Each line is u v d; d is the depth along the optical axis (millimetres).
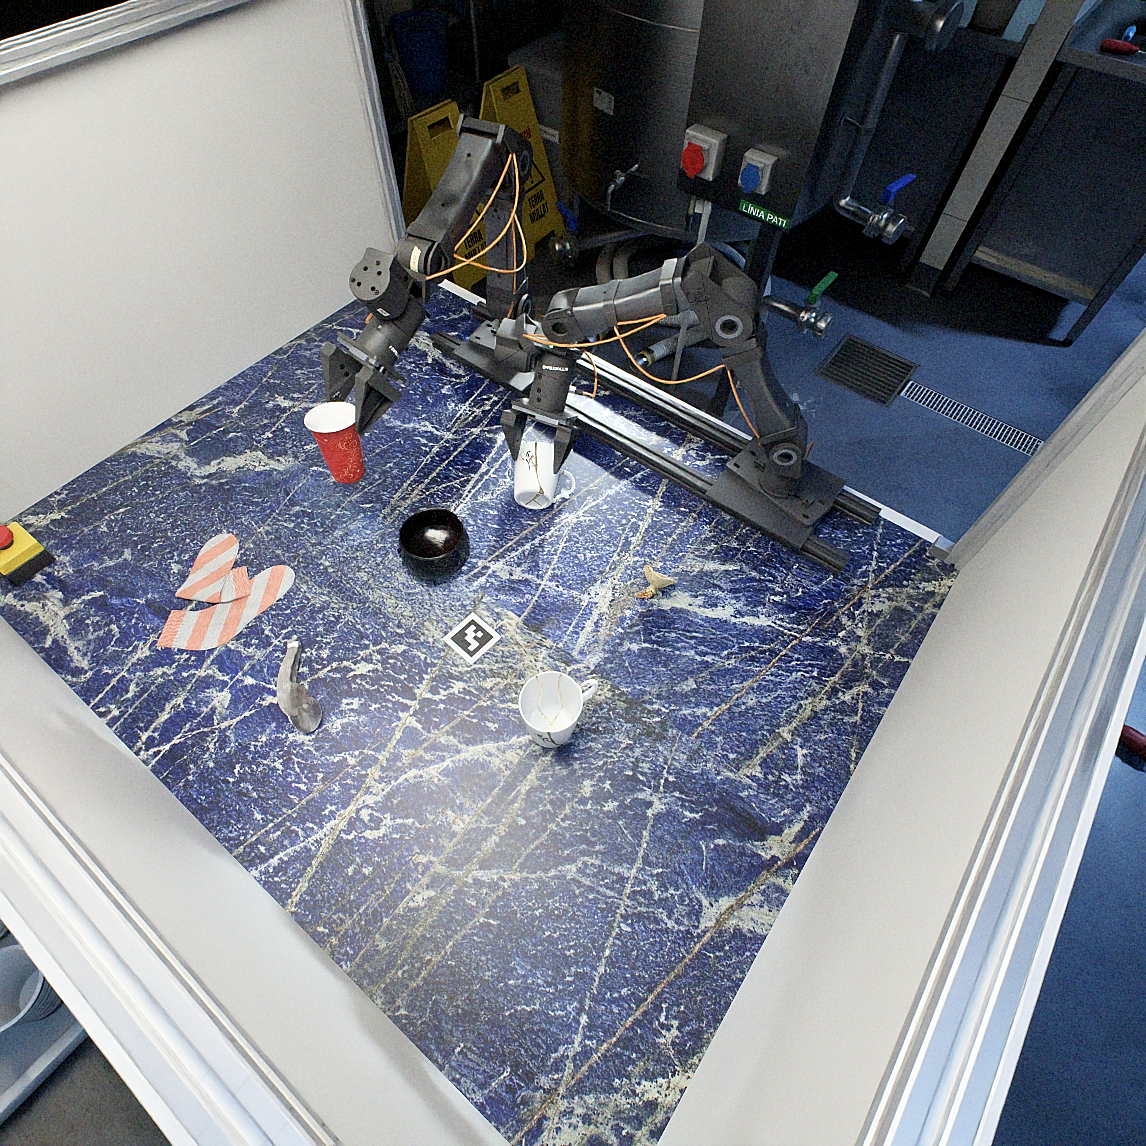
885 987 447
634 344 2611
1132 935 1516
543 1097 756
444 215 980
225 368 1368
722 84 1652
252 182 1214
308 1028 521
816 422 2395
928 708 789
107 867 473
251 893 780
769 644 1076
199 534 1174
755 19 1517
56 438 1174
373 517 1201
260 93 1145
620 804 935
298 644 1059
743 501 1191
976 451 2332
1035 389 2512
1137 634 415
